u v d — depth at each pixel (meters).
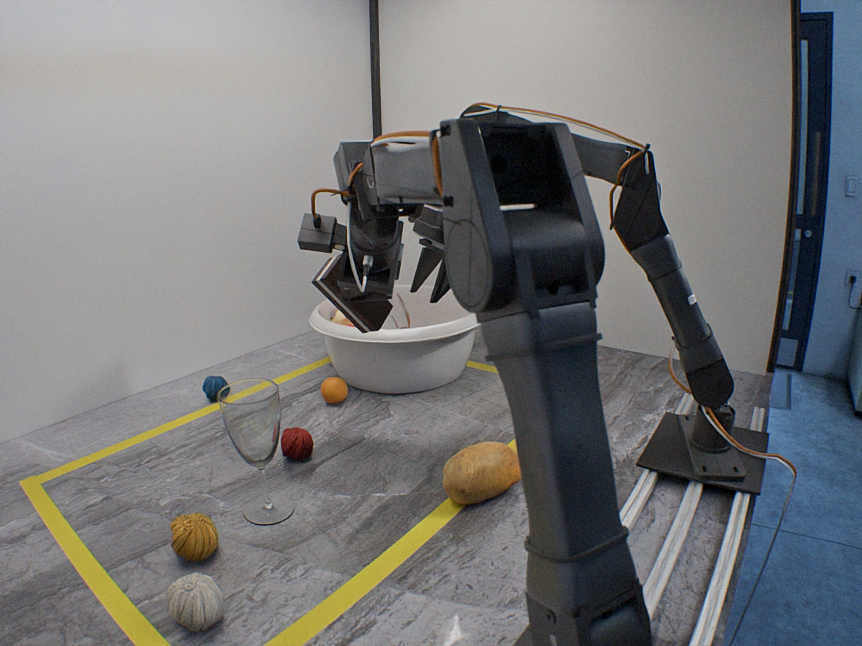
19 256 0.795
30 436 0.826
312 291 1.409
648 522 0.623
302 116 1.286
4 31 0.696
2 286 0.775
